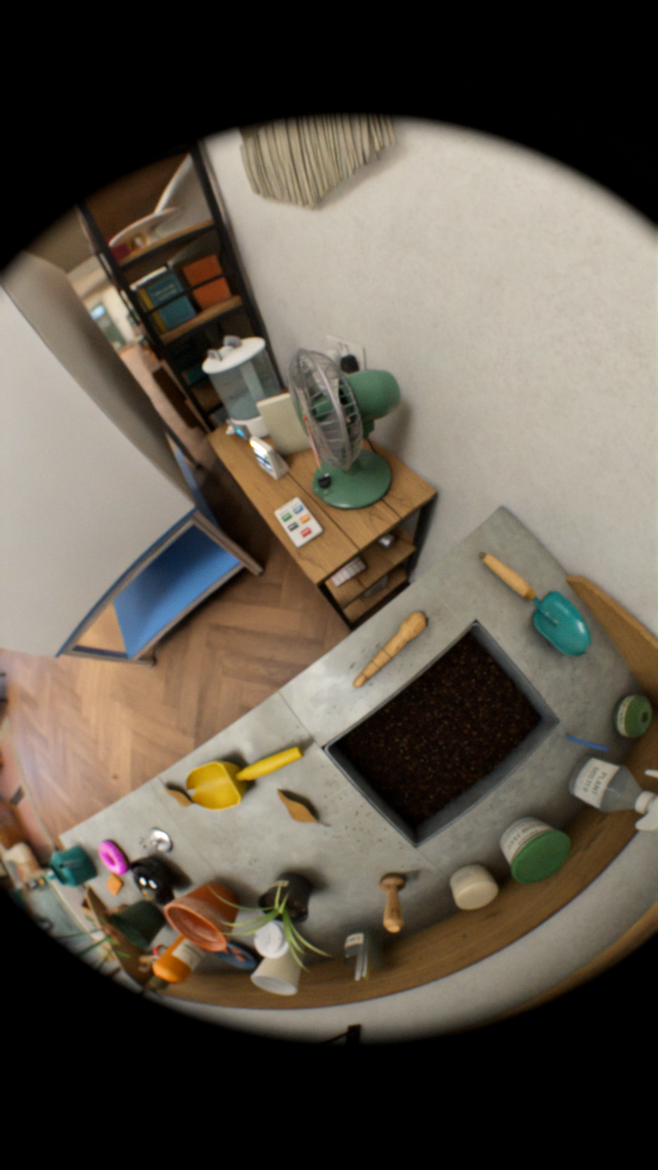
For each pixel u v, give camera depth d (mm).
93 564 649
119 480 548
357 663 424
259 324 648
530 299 169
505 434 378
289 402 553
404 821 366
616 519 282
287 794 359
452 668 442
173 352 860
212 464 1842
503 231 107
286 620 1387
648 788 187
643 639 295
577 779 287
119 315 3588
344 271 312
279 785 365
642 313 77
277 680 1290
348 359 506
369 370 396
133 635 1194
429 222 146
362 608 1205
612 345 136
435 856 295
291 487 673
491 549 462
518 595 430
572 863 188
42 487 370
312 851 317
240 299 542
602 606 364
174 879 280
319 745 385
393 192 116
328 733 391
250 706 1256
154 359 1316
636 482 220
